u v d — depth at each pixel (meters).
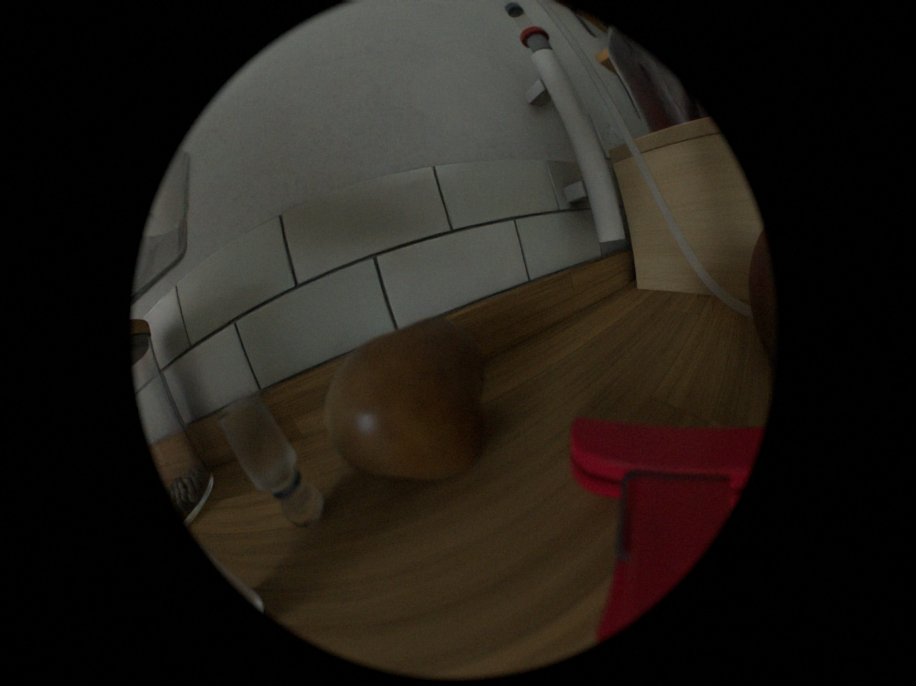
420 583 0.053
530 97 0.207
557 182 0.241
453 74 0.180
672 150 0.131
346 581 0.053
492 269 0.227
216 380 0.143
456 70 0.180
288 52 0.099
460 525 0.076
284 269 0.160
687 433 0.051
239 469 0.131
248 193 0.137
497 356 0.223
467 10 0.153
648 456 0.053
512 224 0.228
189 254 0.118
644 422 0.085
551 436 0.107
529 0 0.170
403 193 0.186
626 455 0.059
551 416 0.121
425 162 0.194
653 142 0.149
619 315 0.210
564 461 0.089
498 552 0.060
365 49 0.137
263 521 0.080
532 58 0.161
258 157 0.132
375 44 0.138
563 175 0.243
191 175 0.096
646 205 0.202
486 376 0.193
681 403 0.080
